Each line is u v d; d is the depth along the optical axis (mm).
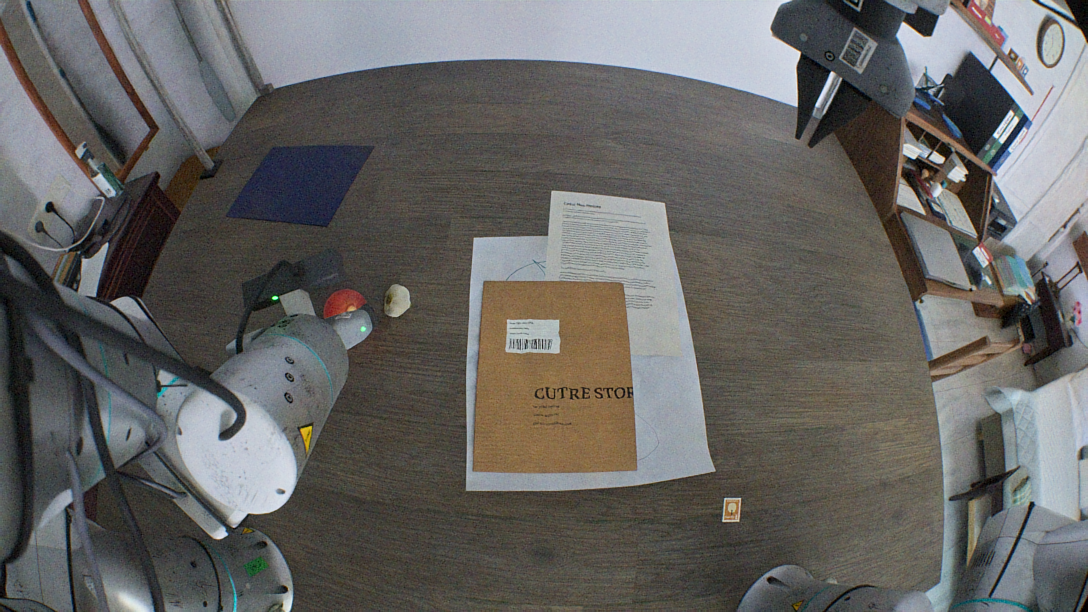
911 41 593
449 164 725
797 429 503
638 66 893
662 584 421
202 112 1020
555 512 469
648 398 532
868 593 226
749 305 594
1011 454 773
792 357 554
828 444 488
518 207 675
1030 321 1324
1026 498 500
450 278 614
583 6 750
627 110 807
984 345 458
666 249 637
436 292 604
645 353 557
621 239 645
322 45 825
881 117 738
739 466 485
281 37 771
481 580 429
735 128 801
